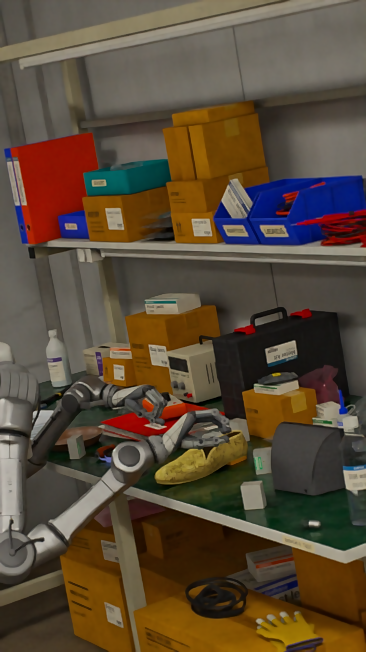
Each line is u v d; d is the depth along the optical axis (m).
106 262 5.479
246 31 4.529
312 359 4.348
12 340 6.037
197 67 4.798
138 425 4.443
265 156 4.596
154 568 4.677
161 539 4.733
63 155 5.250
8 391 3.595
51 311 6.103
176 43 4.869
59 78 5.598
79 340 5.976
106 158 5.439
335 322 4.376
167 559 4.737
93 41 4.306
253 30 4.498
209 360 4.686
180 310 4.875
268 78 4.490
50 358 5.313
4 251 5.993
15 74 5.896
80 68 5.445
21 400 3.598
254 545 4.719
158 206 4.806
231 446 3.938
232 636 3.701
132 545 4.287
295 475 3.597
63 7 5.445
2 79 5.934
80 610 5.206
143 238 4.793
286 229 4.017
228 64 4.649
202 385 4.683
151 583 4.678
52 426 4.199
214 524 4.815
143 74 5.086
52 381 5.338
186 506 3.692
